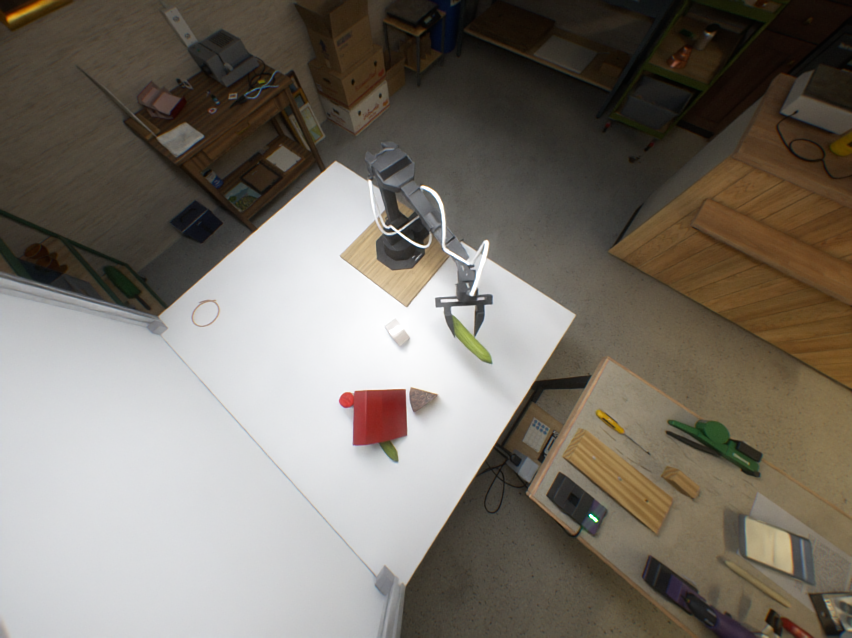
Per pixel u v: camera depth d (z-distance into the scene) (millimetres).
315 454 846
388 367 931
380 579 707
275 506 692
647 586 761
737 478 840
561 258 2013
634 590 1356
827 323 1429
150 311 1819
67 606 323
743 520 789
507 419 861
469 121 2544
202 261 2116
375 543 762
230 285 1063
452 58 2881
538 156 2365
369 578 714
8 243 1501
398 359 939
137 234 1953
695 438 875
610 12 2408
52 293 718
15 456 406
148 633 351
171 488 537
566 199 2196
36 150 1393
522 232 2103
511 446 1410
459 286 584
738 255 1454
